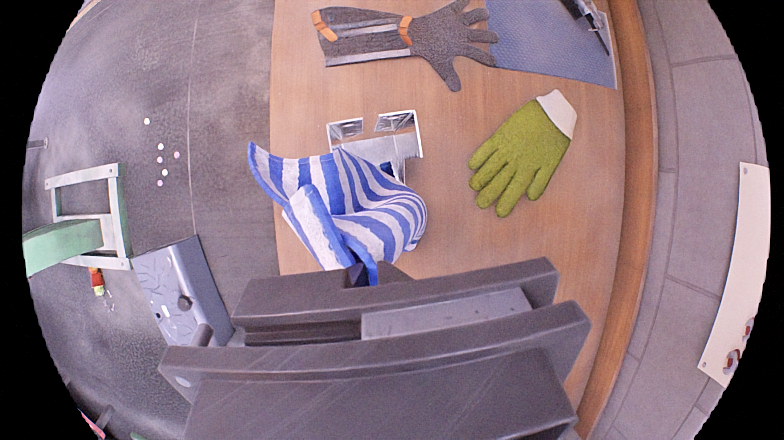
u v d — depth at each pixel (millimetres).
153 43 1085
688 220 370
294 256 460
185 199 1238
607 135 493
